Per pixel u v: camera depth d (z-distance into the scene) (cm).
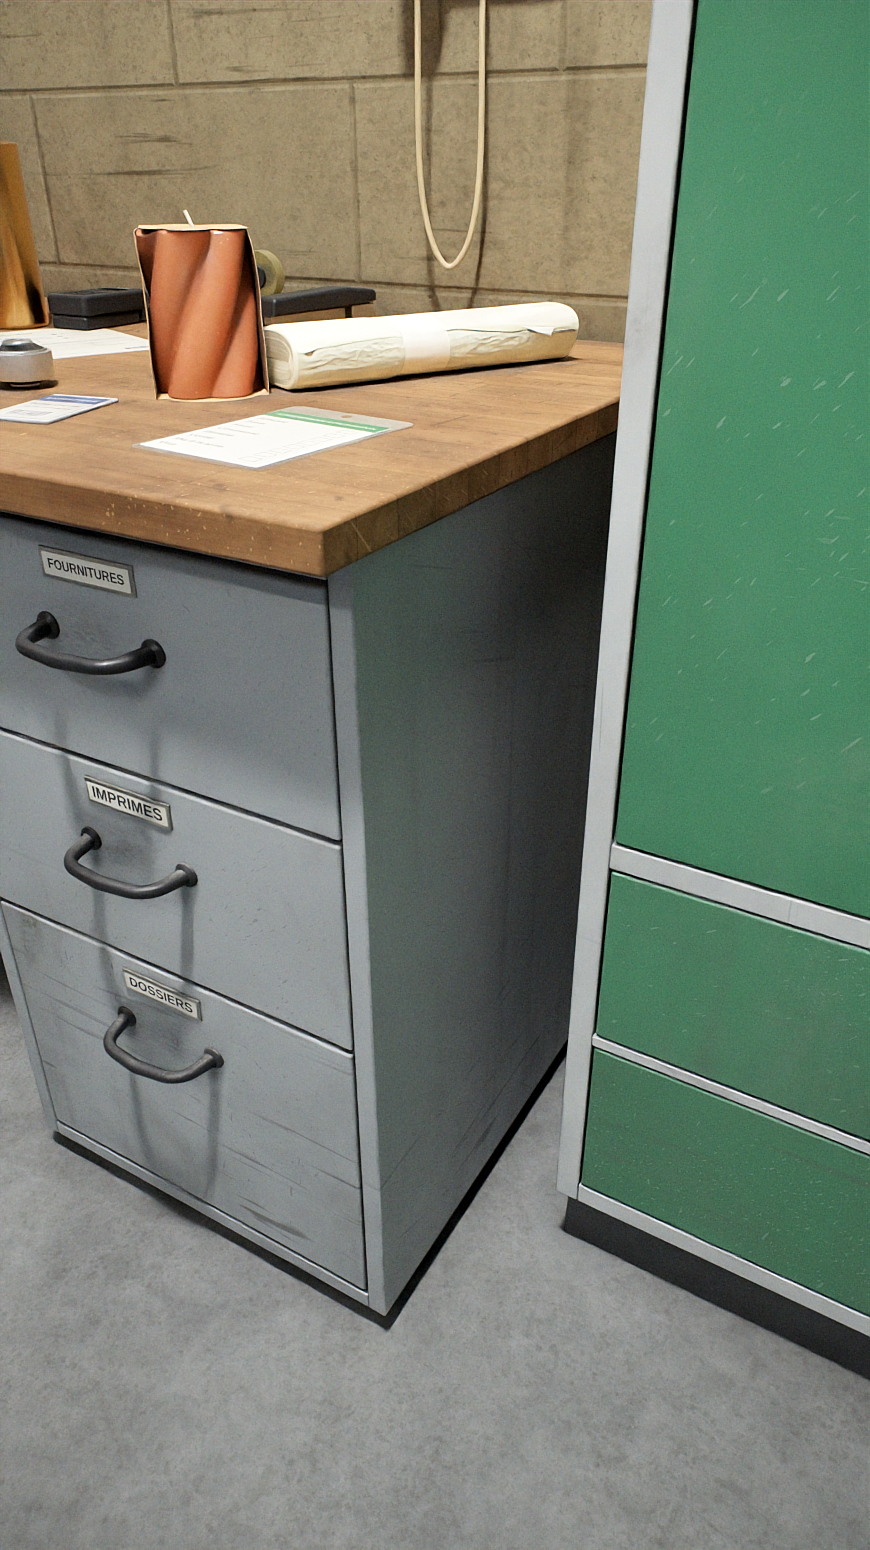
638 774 74.2
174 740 73.2
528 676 85.2
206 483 61.1
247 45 118.0
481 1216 105.9
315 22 113.1
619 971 83.2
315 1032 80.0
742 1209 87.8
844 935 71.6
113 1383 91.4
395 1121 84.3
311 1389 91.0
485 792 83.5
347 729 64.4
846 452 58.2
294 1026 81.8
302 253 125.8
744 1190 86.8
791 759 67.9
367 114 114.6
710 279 57.9
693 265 58.0
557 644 89.0
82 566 69.7
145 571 67.3
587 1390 90.9
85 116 132.7
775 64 52.2
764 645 65.4
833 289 55.1
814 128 52.5
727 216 56.1
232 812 73.5
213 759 72.0
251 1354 93.6
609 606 69.6
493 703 80.5
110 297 118.4
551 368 96.8
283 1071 84.5
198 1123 95.2
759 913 74.2
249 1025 84.1
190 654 68.6
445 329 91.0
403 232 118.3
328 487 60.5
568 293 112.0
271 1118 88.5
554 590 85.4
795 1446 87.1
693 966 79.2
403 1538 81.2
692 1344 94.5
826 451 58.7
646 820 75.6
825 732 65.9
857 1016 73.9
